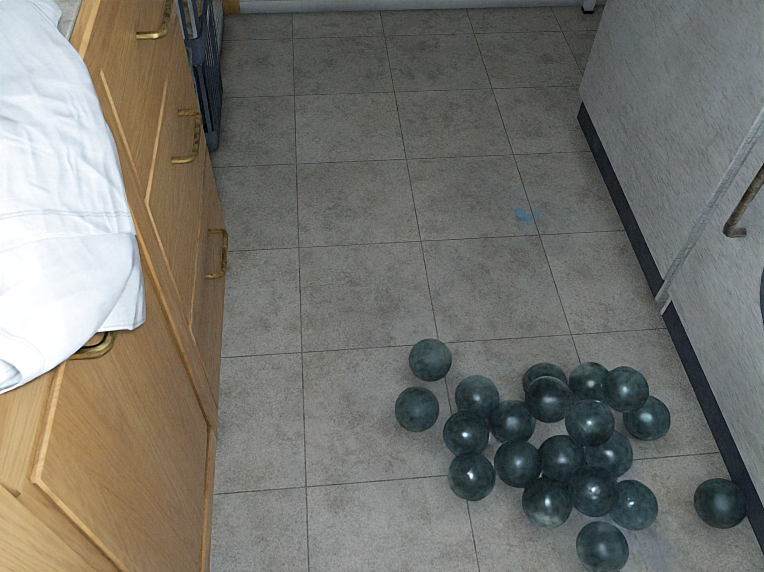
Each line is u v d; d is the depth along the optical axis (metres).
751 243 1.111
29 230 0.466
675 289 1.439
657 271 1.545
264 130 1.933
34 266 0.453
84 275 0.480
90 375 0.604
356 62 2.149
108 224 0.535
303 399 1.410
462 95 2.060
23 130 0.509
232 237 1.680
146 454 0.769
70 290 0.458
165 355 0.887
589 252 1.684
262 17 2.293
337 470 1.318
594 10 2.385
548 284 1.618
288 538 1.235
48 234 0.476
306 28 2.260
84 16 0.636
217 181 1.800
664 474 1.332
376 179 1.823
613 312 1.572
